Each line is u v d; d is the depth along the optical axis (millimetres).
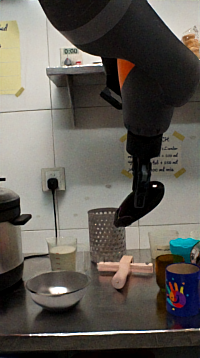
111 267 1060
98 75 1096
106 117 1278
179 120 1269
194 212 1296
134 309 819
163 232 1308
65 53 1128
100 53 542
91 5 462
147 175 710
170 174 1286
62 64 1131
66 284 916
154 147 717
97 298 892
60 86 1252
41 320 787
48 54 1270
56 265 1020
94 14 475
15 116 1291
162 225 1307
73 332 728
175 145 1276
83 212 1312
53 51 1265
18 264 998
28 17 1257
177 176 1285
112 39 515
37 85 1278
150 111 659
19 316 811
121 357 1200
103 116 1278
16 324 773
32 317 803
